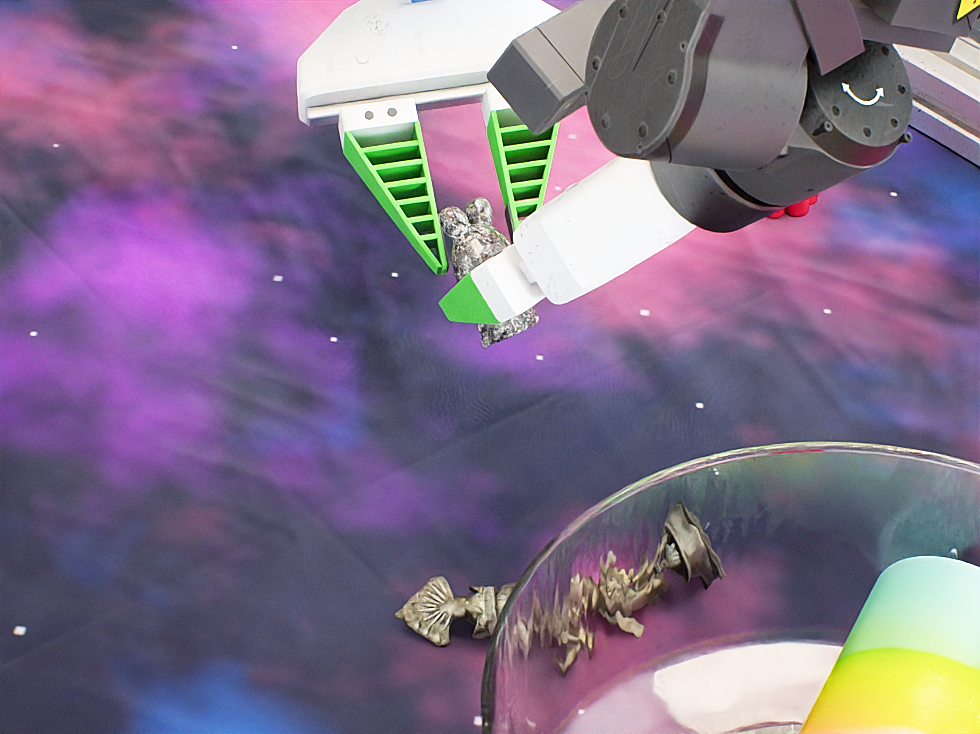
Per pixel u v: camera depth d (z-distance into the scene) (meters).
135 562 0.882
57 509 0.907
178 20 1.242
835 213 1.090
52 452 0.936
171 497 0.914
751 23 0.671
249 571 0.878
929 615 0.718
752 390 0.975
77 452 0.937
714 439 0.948
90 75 1.192
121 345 0.998
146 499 0.913
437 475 0.927
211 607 0.861
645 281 1.042
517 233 0.787
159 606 0.862
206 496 0.915
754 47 0.678
